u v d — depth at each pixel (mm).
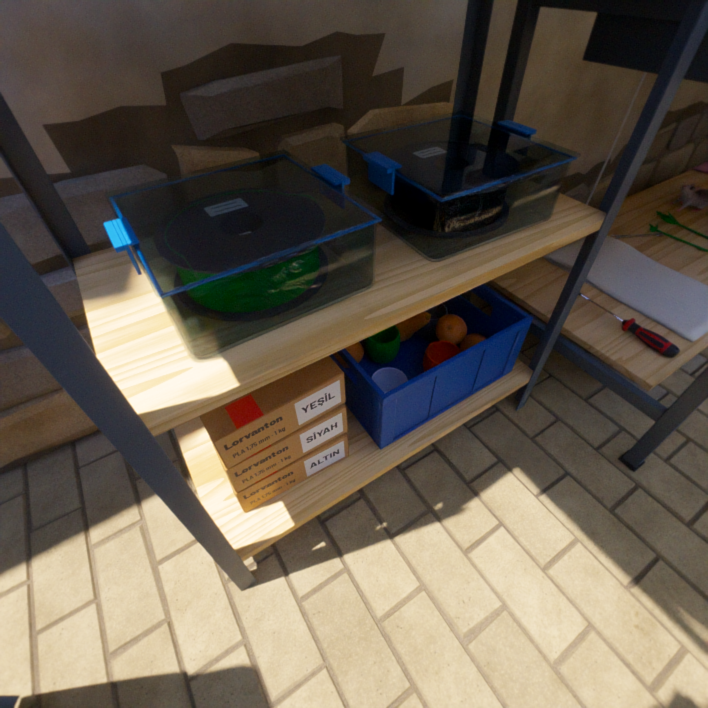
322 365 614
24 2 483
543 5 646
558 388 1014
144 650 650
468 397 849
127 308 480
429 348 852
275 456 626
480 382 835
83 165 624
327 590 707
